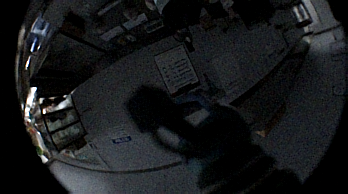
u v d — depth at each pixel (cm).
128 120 61.1
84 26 24.7
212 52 71.3
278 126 47.4
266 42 79.0
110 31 38.5
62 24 13.8
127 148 58.0
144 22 47.4
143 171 55.9
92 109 58.0
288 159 17.9
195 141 5.7
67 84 49.3
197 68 69.2
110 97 61.2
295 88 64.3
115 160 54.3
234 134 5.6
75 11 16.2
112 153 55.1
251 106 53.4
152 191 34.1
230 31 74.8
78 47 33.4
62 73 42.4
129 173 53.5
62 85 42.7
